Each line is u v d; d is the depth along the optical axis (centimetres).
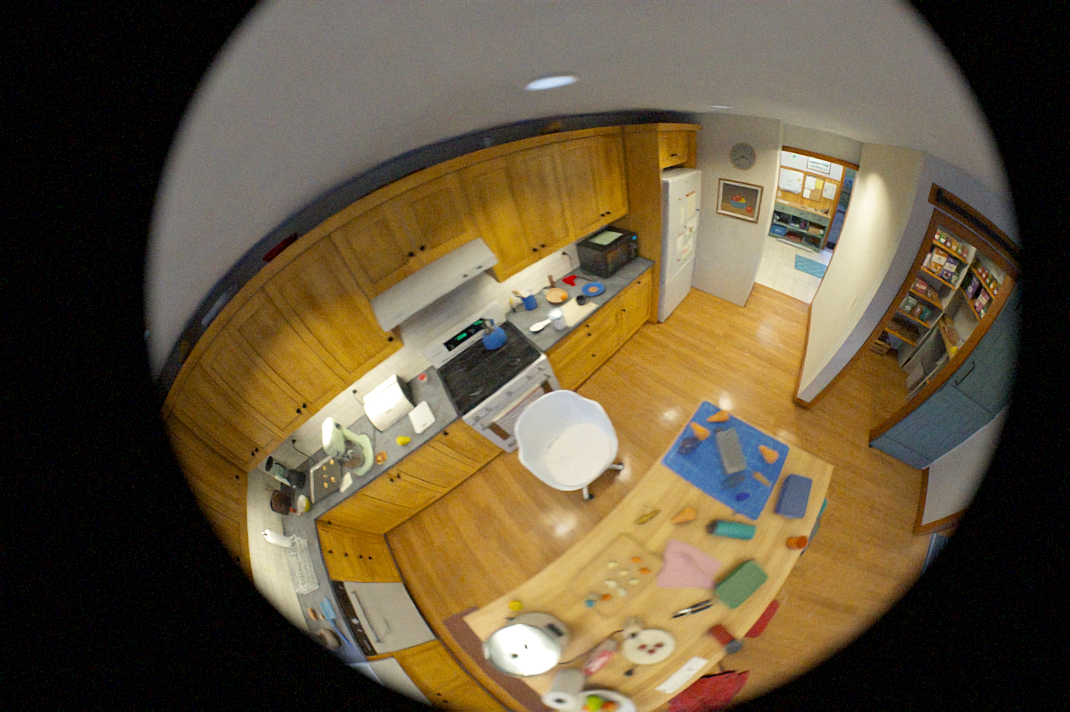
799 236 389.1
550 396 147.8
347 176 66.0
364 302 94.8
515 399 161.3
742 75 40.2
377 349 107.2
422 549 103.3
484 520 135.1
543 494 154.9
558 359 188.3
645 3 14.3
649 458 169.0
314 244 67.2
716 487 79.2
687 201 217.7
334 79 10.4
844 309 129.3
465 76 30.0
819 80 24.6
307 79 6.9
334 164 40.2
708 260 293.5
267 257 48.6
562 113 131.8
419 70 20.3
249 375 41.6
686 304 310.1
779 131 145.7
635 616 37.5
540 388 165.4
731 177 211.8
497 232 141.9
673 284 264.8
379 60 12.7
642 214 217.7
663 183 186.0
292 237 60.3
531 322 194.0
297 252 59.0
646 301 266.8
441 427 124.1
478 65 27.0
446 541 114.6
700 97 89.2
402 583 65.0
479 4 10.9
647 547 64.5
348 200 90.3
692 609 34.7
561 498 151.2
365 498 87.2
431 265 117.1
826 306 181.6
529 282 214.7
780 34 13.7
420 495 126.3
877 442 87.4
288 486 57.7
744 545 52.4
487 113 73.2
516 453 187.0
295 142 15.5
